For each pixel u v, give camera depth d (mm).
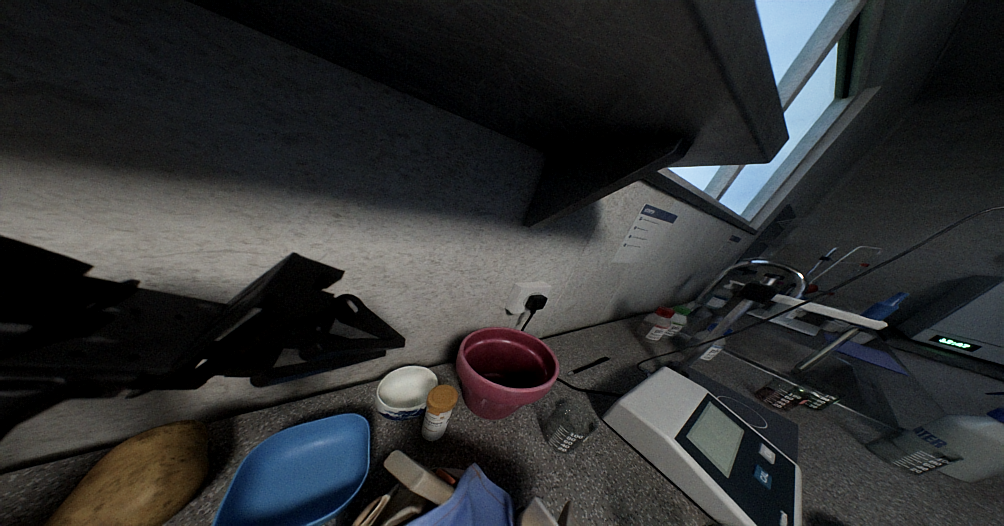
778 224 1341
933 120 1357
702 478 245
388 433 271
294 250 239
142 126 156
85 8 128
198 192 185
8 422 65
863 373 684
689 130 182
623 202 480
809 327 1033
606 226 497
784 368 863
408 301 347
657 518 237
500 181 312
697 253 919
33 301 75
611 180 248
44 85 133
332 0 117
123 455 170
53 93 136
